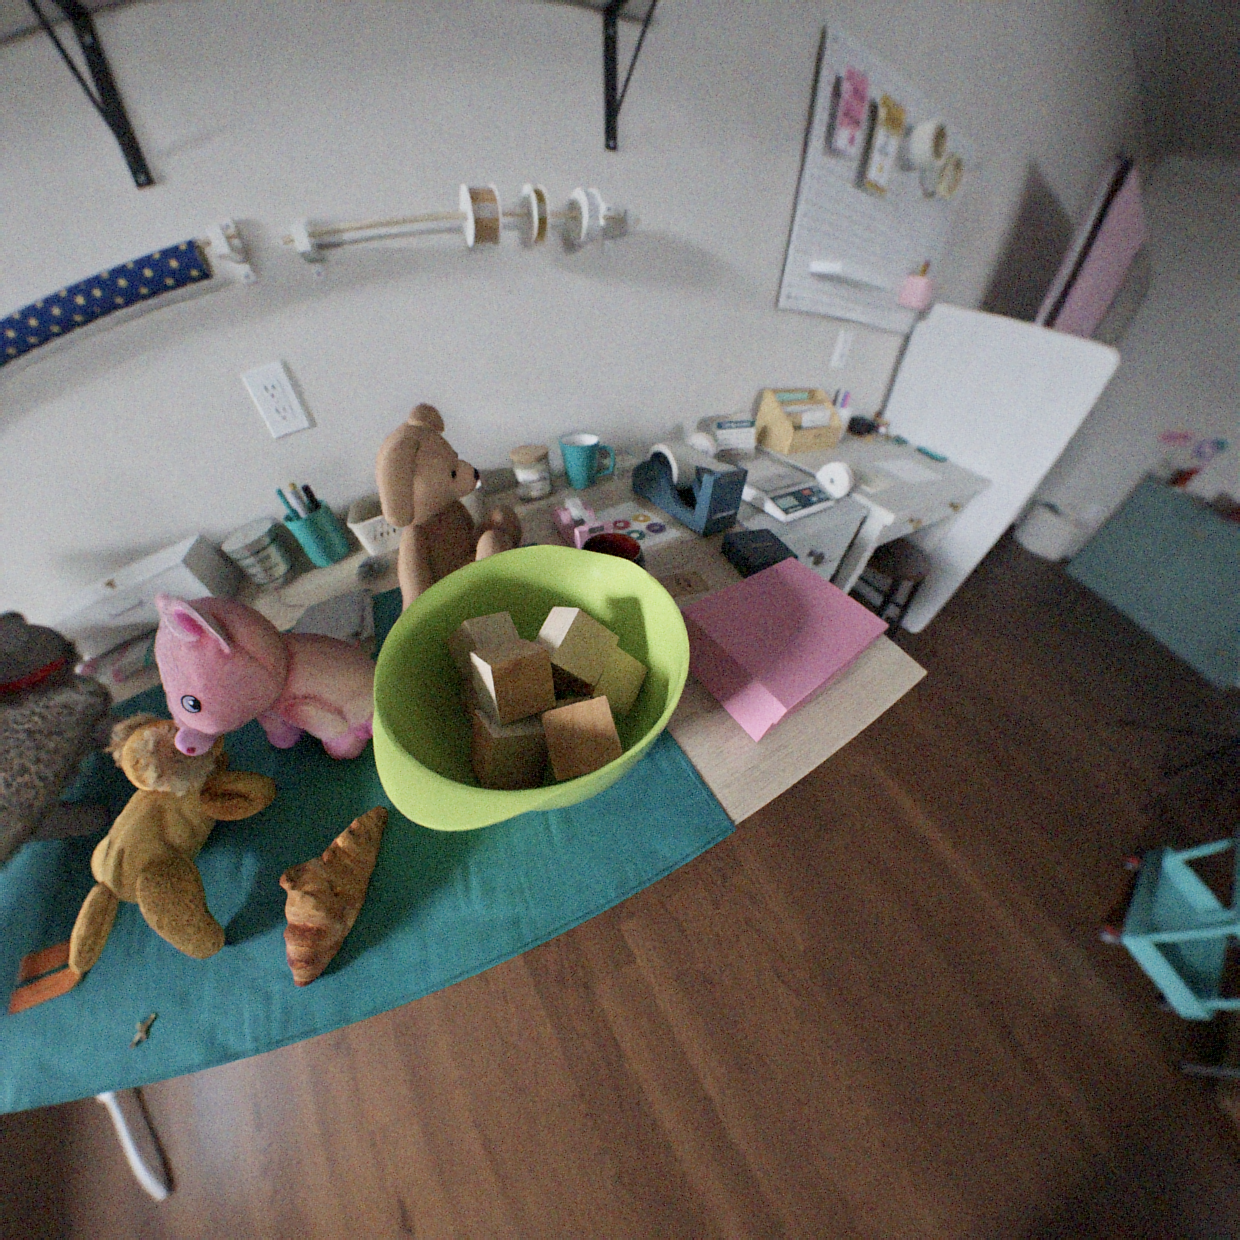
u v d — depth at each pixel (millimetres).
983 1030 522
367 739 344
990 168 508
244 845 273
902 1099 472
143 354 300
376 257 376
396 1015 641
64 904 202
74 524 362
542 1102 540
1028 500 2066
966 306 891
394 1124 488
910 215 569
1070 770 921
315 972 199
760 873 854
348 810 304
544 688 271
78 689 258
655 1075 573
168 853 210
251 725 364
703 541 589
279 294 349
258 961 210
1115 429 1375
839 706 369
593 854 282
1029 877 731
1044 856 758
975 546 1016
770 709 301
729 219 511
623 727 338
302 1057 551
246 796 272
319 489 572
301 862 268
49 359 230
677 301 608
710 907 808
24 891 198
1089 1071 385
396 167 303
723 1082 553
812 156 431
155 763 203
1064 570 1784
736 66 304
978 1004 563
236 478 481
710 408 838
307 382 449
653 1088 556
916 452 984
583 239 418
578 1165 458
